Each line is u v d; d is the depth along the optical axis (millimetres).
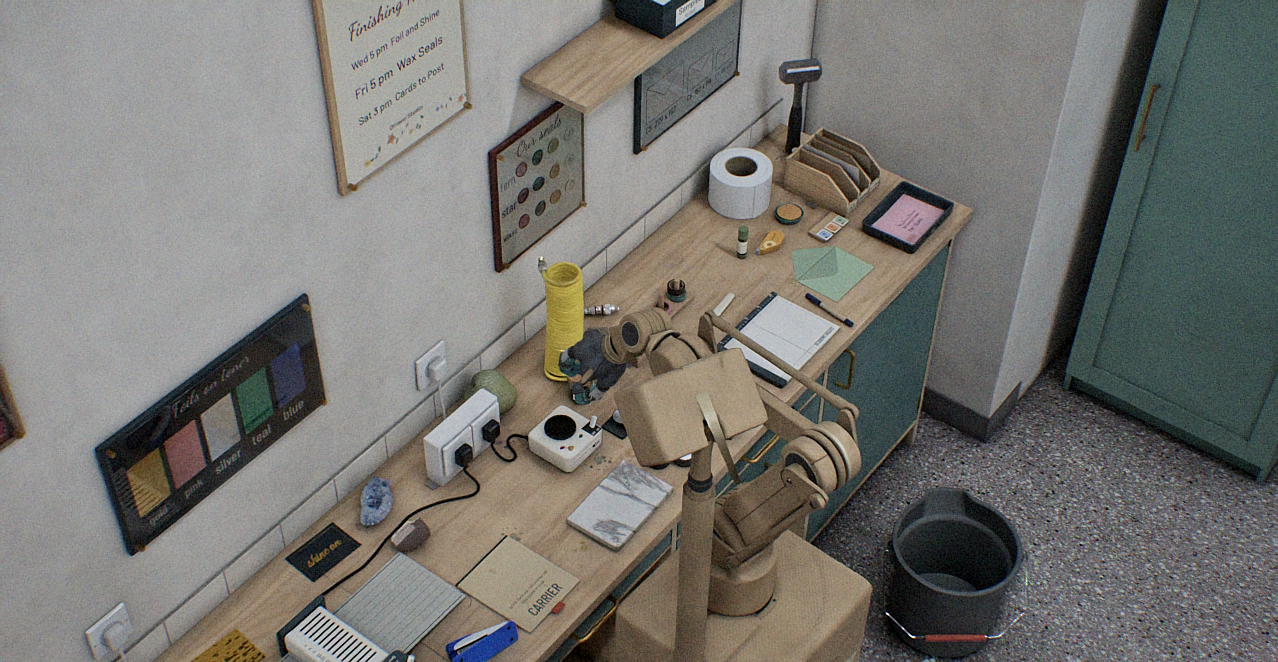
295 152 2845
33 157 2381
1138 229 4432
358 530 3383
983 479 4687
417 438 3566
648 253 4004
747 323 3822
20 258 2445
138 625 3076
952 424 4823
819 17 4271
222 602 3251
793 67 4086
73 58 2361
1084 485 4676
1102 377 4799
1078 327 4748
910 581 4102
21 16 2255
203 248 2762
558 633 3208
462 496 3443
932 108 4208
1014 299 4401
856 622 3072
